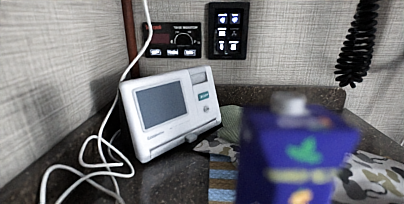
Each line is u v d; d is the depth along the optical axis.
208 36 0.471
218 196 0.255
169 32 0.473
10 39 0.205
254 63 0.493
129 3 0.451
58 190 0.247
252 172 0.101
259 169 0.096
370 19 0.314
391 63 0.475
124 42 0.466
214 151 0.328
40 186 0.221
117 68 0.435
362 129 0.416
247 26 0.457
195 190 0.269
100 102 0.372
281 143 0.089
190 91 0.368
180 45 0.482
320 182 0.093
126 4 0.448
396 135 0.539
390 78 0.487
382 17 0.442
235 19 0.451
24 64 0.221
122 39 0.456
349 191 0.243
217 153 0.320
